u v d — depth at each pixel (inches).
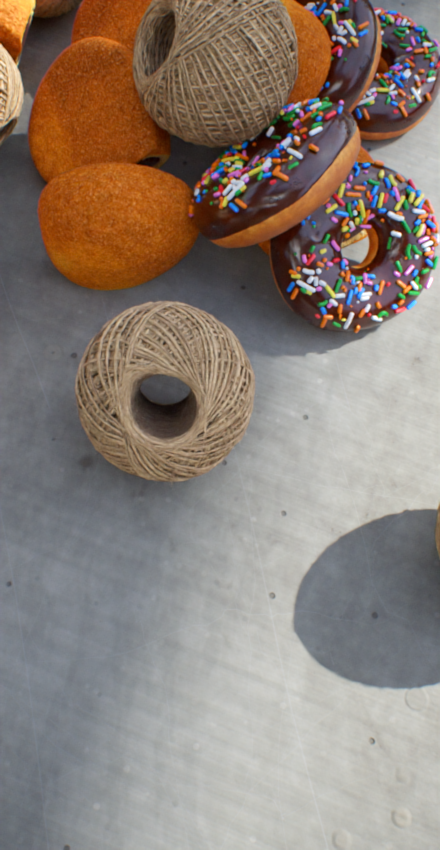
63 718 15.13
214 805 14.69
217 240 16.67
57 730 15.05
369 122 20.00
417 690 15.65
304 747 15.15
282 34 15.99
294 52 16.42
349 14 18.70
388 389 18.11
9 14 18.43
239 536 16.64
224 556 16.47
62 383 17.77
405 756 15.18
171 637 15.80
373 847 14.56
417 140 20.92
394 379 18.22
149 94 16.62
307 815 14.71
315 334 18.56
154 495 16.89
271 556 16.52
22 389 17.66
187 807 14.66
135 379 14.68
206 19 15.45
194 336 14.69
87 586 16.09
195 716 15.26
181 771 14.88
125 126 17.84
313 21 18.36
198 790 14.78
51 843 14.33
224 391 14.80
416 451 17.57
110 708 15.24
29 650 15.57
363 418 17.81
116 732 15.08
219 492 16.99
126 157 17.93
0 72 17.84
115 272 17.62
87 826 14.46
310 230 16.95
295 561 16.50
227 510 16.84
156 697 15.36
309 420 17.72
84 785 14.71
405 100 19.99
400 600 16.30
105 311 18.51
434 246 17.97
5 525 16.48
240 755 15.04
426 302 19.04
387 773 15.05
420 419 17.87
